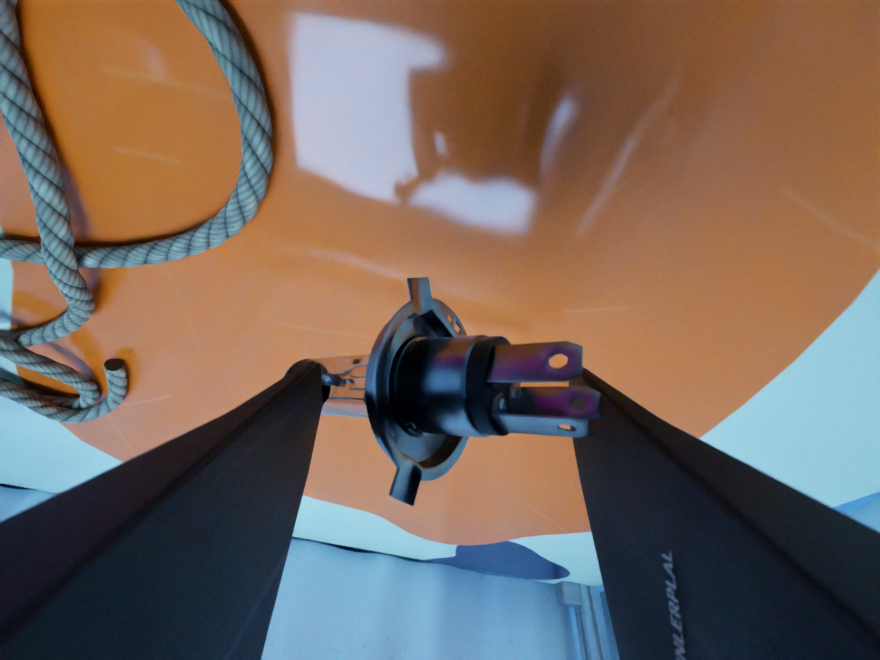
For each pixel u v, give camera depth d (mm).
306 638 459
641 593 59
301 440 80
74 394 292
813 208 137
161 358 246
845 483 274
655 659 56
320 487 381
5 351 222
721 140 125
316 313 202
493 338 72
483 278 174
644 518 58
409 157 138
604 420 71
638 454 60
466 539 456
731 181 133
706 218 144
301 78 124
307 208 158
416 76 120
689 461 51
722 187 135
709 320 179
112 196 163
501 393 71
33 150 140
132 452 364
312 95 127
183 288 198
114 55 124
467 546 476
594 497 76
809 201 136
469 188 145
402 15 110
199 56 122
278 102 130
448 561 536
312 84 125
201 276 191
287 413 73
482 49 114
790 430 235
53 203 153
